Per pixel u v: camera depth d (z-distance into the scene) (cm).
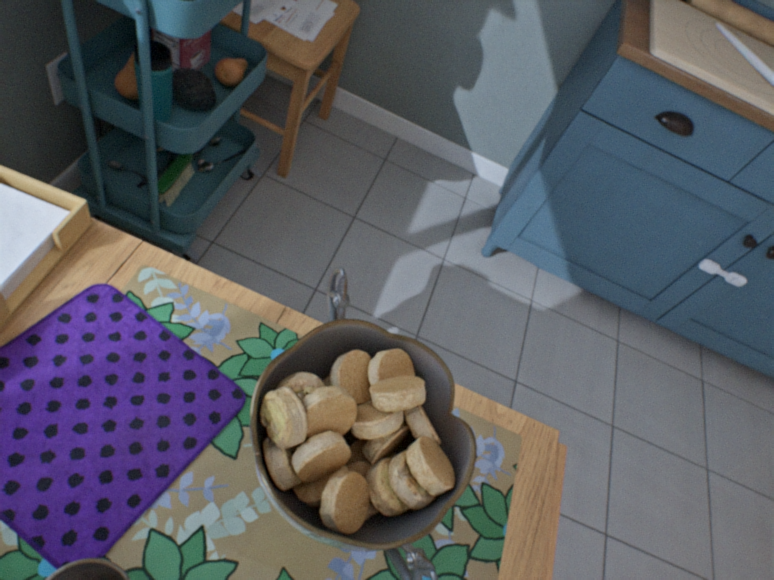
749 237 152.1
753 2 147.6
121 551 51.5
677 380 189.3
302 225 176.9
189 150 123.8
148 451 56.7
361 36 191.0
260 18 155.0
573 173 155.8
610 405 174.6
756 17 145.8
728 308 174.6
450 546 60.9
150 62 113.3
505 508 65.3
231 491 57.2
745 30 147.4
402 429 52.1
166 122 128.0
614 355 186.9
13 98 122.4
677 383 188.5
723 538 160.1
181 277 69.2
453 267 186.7
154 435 57.7
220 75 137.1
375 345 56.8
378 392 48.9
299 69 152.9
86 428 56.2
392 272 177.5
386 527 50.3
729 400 191.6
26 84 124.2
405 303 172.2
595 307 196.9
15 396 55.9
